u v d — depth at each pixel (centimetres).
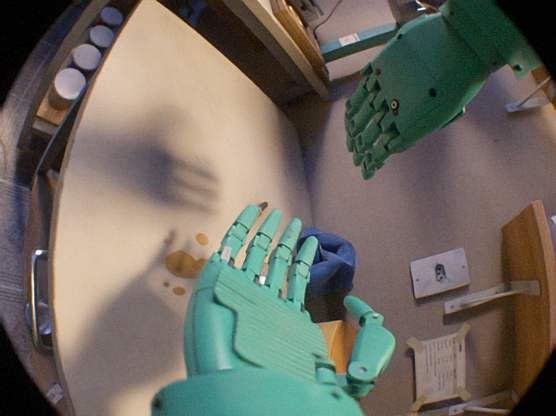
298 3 61.3
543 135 37.5
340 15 73.8
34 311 15.2
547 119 36.8
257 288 15.7
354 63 66.7
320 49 62.0
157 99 26.8
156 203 24.2
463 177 47.7
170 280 23.3
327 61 63.9
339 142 63.7
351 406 6.4
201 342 9.7
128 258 19.8
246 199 38.8
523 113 40.9
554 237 33.6
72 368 11.8
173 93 29.5
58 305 12.8
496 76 45.4
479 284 41.7
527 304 28.3
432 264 46.9
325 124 66.7
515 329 33.5
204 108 34.8
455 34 10.7
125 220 20.5
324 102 68.4
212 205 31.8
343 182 61.0
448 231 47.4
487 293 39.2
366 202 57.4
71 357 12.1
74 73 55.5
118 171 20.8
